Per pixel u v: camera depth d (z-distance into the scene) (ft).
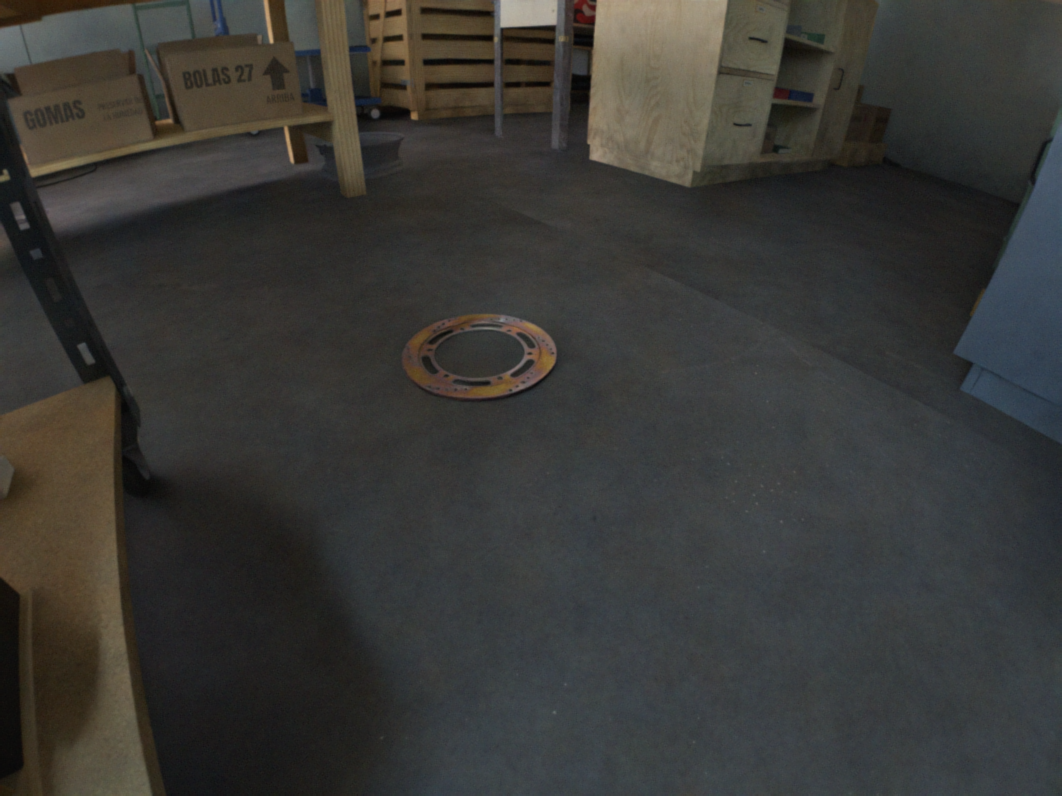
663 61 5.413
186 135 3.684
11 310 2.800
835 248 4.347
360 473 1.809
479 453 1.934
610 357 2.555
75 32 7.132
